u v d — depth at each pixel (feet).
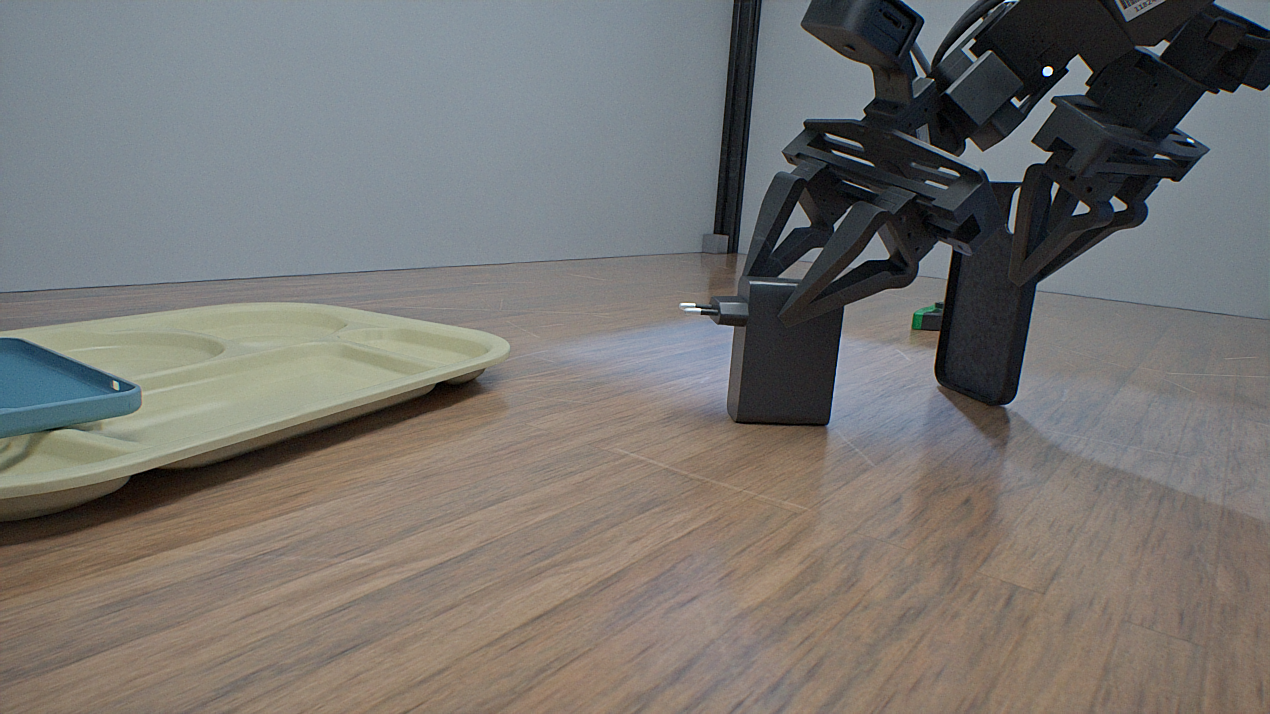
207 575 0.865
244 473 1.145
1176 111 1.480
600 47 4.135
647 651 0.781
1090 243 1.689
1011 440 1.559
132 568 0.869
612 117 4.313
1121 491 1.318
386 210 3.301
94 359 1.636
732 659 0.778
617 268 4.009
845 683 0.752
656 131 4.643
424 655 0.751
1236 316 3.783
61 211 2.403
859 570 0.979
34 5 2.259
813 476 1.289
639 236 4.703
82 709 0.649
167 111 2.581
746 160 5.253
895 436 1.533
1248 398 2.067
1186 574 1.029
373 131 3.185
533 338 2.201
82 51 2.369
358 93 3.102
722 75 5.076
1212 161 3.777
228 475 1.134
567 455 1.308
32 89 2.292
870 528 1.104
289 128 2.911
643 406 1.619
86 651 0.723
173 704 0.662
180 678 0.695
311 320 2.023
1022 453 1.482
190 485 1.092
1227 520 1.223
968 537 1.097
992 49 1.519
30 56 2.274
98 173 2.461
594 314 2.645
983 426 1.643
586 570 0.933
